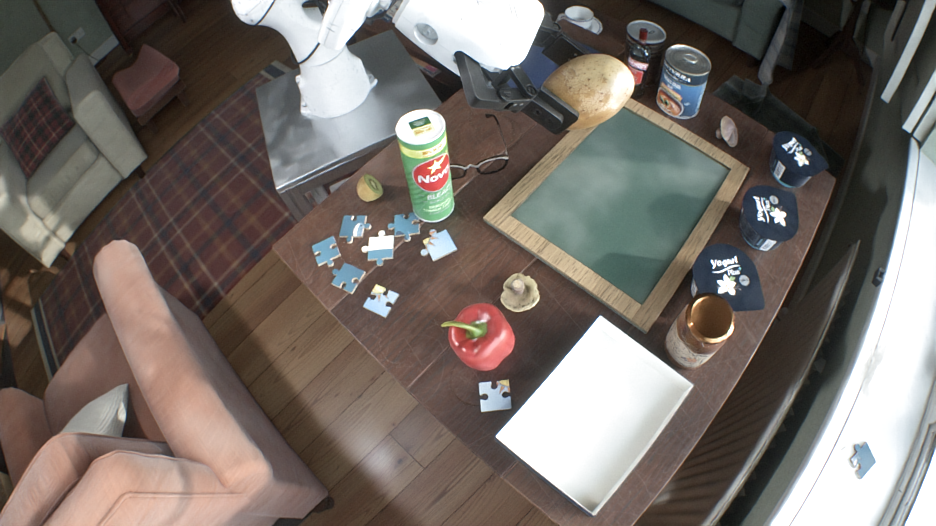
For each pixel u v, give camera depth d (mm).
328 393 1400
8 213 1326
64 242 1710
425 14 330
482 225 769
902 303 563
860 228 1001
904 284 577
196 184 1880
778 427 638
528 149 835
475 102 348
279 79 1133
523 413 622
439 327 695
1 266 1883
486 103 351
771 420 654
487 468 1257
